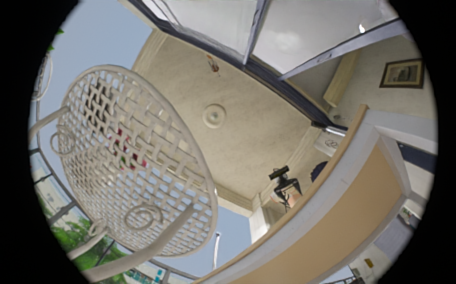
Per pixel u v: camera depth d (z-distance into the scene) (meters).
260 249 0.354
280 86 1.491
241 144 2.031
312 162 2.105
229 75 1.802
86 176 0.275
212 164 2.109
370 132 0.230
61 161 0.260
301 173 2.152
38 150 0.518
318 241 0.378
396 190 0.343
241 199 2.217
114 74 0.207
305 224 0.287
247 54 1.106
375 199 0.341
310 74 1.824
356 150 0.253
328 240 0.383
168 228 0.195
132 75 0.203
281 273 0.444
